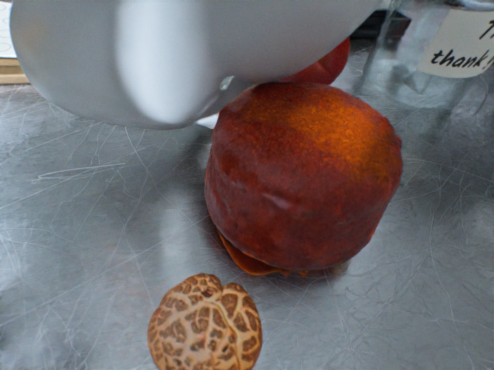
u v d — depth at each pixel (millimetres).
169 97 140
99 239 162
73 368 124
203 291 127
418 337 143
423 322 148
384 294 155
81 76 129
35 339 130
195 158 205
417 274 164
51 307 138
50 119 218
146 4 105
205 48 122
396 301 154
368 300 153
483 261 173
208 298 124
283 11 117
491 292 161
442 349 141
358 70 299
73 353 128
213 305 123
